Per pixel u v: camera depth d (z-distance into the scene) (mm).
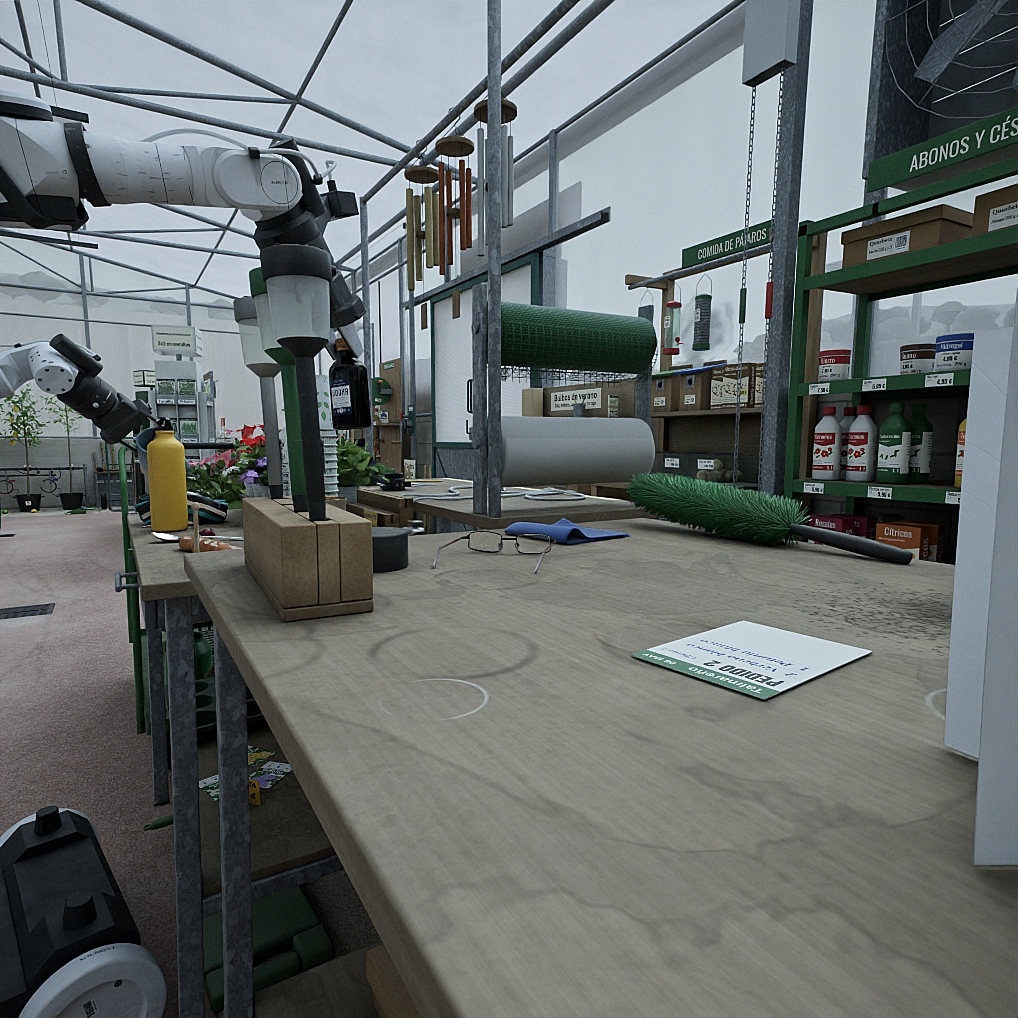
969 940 223
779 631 553
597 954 213
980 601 337
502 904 235
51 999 1029
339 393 1049
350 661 484
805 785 316
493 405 1240
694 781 318
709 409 3082
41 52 4679
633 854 263
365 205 2419
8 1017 1050
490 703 408
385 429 6754
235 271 9129
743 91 3154
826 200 2823
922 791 313
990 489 331
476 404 1309
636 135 3780
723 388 2905
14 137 728
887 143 2509
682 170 3498
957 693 349
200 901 1076
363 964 1055
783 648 509
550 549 916
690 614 614
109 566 5279
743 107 3157
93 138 764
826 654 496
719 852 265
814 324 2717
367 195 2360
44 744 2255
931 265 2137
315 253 580
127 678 2848
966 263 2121
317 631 559
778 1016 193
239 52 4246
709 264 2870
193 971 1082
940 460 2393
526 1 3397
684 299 3523
